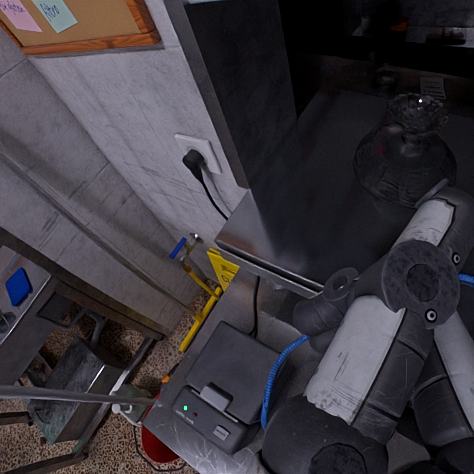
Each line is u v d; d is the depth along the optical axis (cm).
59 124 70.5
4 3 43.4
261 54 43.3
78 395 58.4
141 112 53.6
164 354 150.7
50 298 121.7
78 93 60.3
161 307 140.6
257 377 44.1
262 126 51.6
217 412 43.4
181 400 45.5
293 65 105.4
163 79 41.8
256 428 47.1
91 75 50.8
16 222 69.1
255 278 66.7
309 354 55.3
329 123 59.6
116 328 165.3
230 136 45.0
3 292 88.5
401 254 7.1
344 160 53.4
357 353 6.4
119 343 159.7
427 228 7.6
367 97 61.7
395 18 181.9
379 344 6.3
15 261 95.1
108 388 134.5
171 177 73.2
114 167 92.1
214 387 44.7
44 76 61.9
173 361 147.6
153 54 37.9
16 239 70.3
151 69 41.0
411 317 6.4
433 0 168.9
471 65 186.4
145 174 81.6
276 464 5.6
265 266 46.8
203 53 33.4
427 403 6.4
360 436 5.5
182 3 27.7
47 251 80.1
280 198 52.2
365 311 7.0
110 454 127.1
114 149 78.3
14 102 59.1
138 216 108.9
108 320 169.4
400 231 43.5
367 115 58.5
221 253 50.2
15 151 63.1
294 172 54.6
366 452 5.3
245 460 47.3
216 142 49.5
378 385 5.9
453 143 49.7
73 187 81.3
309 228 47.7
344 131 57.4
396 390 5.9
